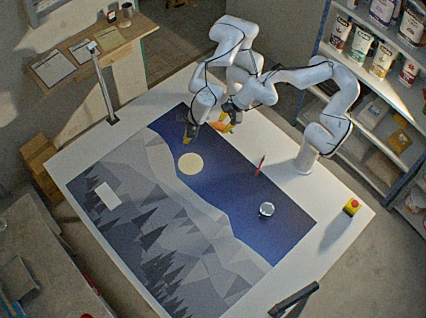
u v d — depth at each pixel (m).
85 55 2.012
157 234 1.688
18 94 2.108
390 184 2.468
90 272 2.327
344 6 1.839
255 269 1.605
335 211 1.751
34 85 2.167
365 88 2.460
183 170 1.862
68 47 2.059
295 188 1.816
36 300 1.403
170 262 1.620
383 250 2.402
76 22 2.073
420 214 2.410
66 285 1.451
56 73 1.943
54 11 1.768
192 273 1.595
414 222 2.379
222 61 1.473
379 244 2.427
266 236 1.686
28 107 2.249
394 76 2.086
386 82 2.053
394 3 1.559
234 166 1.876
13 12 1.647
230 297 1.539
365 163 2.562
